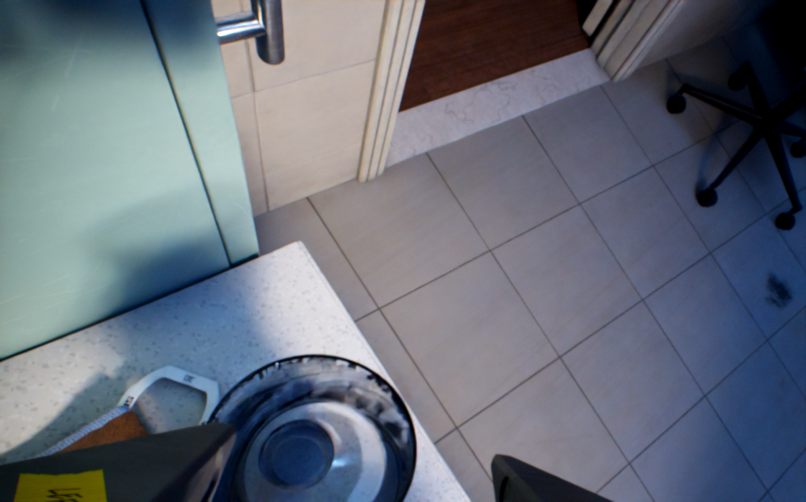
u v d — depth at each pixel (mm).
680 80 1871
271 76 849
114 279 258
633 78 1783
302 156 1097
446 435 1246
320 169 1183
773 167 1946
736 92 1973
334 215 1274
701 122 1858
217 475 90
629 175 1667
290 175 1133
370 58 948
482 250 1403
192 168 219
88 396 274
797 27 2229
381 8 857
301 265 330
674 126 1801
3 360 269
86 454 71
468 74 1528
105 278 253
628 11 1568
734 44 2040
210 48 176
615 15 1607
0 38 139
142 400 282
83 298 258
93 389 275
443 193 1401
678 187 1735
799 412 1690
